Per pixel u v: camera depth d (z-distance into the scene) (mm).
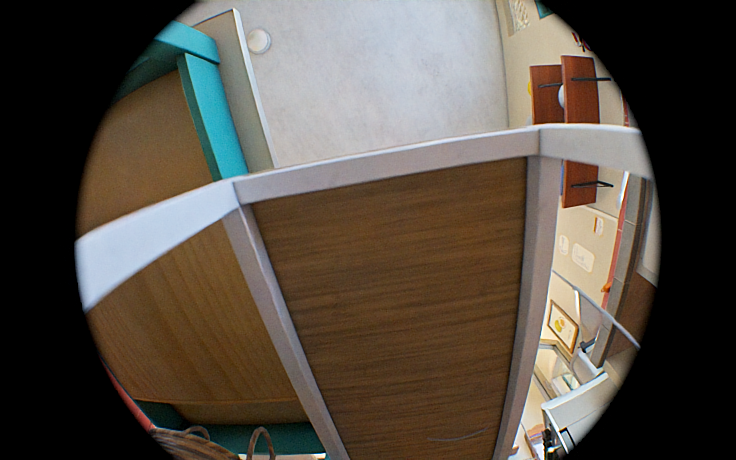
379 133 2298
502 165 351
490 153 312
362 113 2233
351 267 411
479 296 434
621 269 717
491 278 421
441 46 2020
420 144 315
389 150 312
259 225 383
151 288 512
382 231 388
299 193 331
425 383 517
